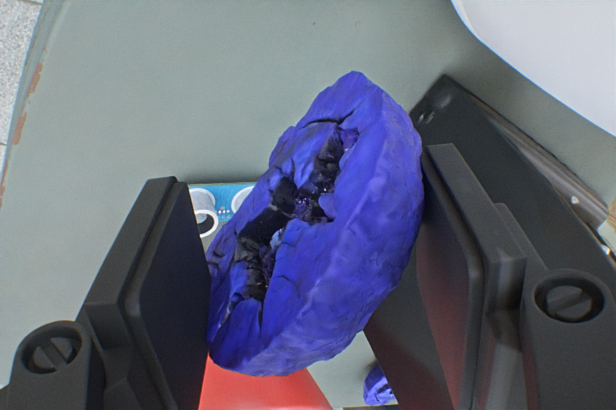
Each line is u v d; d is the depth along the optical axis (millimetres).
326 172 94
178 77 199
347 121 88
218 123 220
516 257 62
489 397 65
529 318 56
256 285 97
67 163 205
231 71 206
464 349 70
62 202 216
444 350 85
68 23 167
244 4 189
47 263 235
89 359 58
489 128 214
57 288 247
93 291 66
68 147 200
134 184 225
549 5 142
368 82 90
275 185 102
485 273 64
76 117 193
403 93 244
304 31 205
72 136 198
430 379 205
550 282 62
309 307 74
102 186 219
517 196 196
